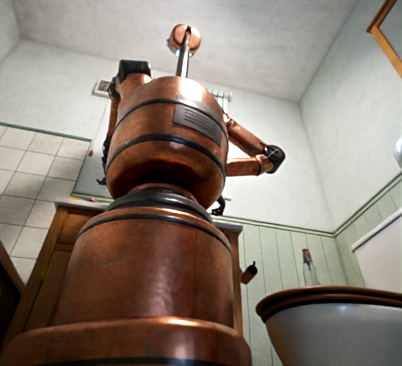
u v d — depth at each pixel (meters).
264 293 1.537
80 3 2.147
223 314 0.619
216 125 0.933
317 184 2.129
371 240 1.301
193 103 0.915
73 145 1.829
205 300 0.591
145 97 0.925
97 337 0.478
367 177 1.688
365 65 1.875
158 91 0.927
